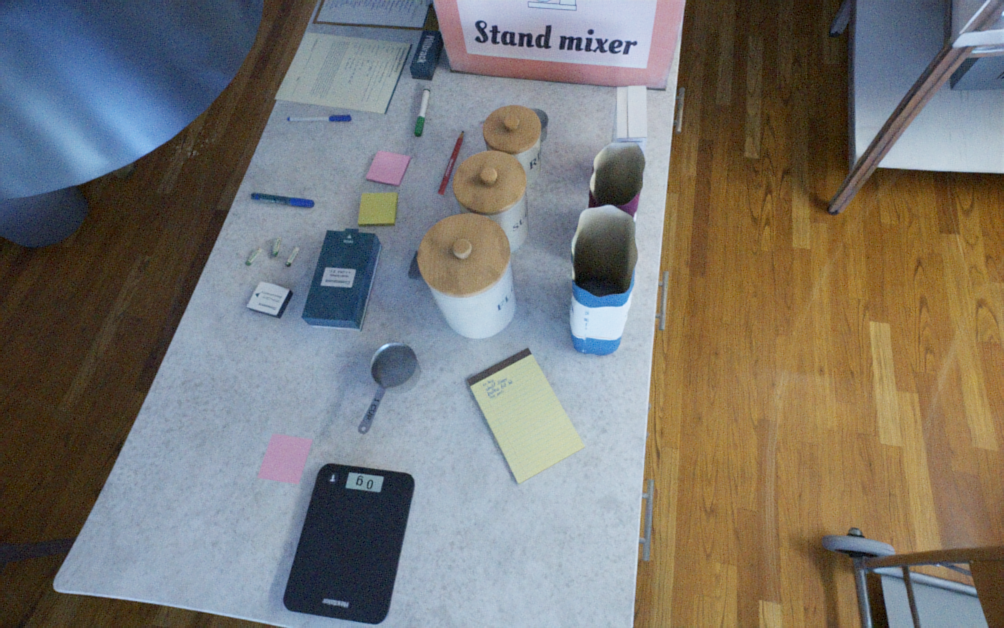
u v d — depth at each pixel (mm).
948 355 1926
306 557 960
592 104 1318
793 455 1840
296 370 1117
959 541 1716
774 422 1885
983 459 1796
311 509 990
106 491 1057
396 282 1176
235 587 970
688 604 1701
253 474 1043
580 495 975
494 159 1078
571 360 1073
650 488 1100
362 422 1008
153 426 1098
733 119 2391
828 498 1782
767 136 2341
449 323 1087
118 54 311
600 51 1252
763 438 1868
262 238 1251
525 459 1000
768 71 2474
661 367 1992
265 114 2644
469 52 1332
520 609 916
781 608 1679
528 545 952
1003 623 1094
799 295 2054
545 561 940
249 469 1047
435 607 928
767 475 1822
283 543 990
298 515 1006
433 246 971
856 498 1776
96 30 302
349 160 1317
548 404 1035
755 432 1878
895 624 1591
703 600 1702
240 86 2728
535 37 1256
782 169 2271
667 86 1317
